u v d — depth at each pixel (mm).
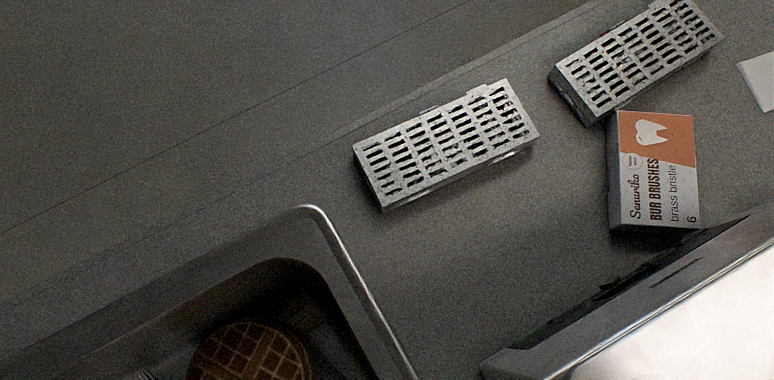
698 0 680
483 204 614
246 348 709
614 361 330
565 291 590
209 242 603
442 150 630
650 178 585
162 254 599
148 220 1542
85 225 1538
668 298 357
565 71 619
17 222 1540
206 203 614
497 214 611
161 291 587
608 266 597
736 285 342
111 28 1694
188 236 604
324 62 1665
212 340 718
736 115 642
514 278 594
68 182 1569
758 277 343
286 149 1595
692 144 594
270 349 701
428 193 617
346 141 632
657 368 329
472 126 602
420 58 1669
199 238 604
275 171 623
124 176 1574
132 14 1706
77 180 1571
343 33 1690
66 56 1669
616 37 630
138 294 584
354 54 1672
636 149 593
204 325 724
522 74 654
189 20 1701
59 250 1520
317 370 760
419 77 1653
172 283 589
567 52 662
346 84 1647
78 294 588
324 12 1708
